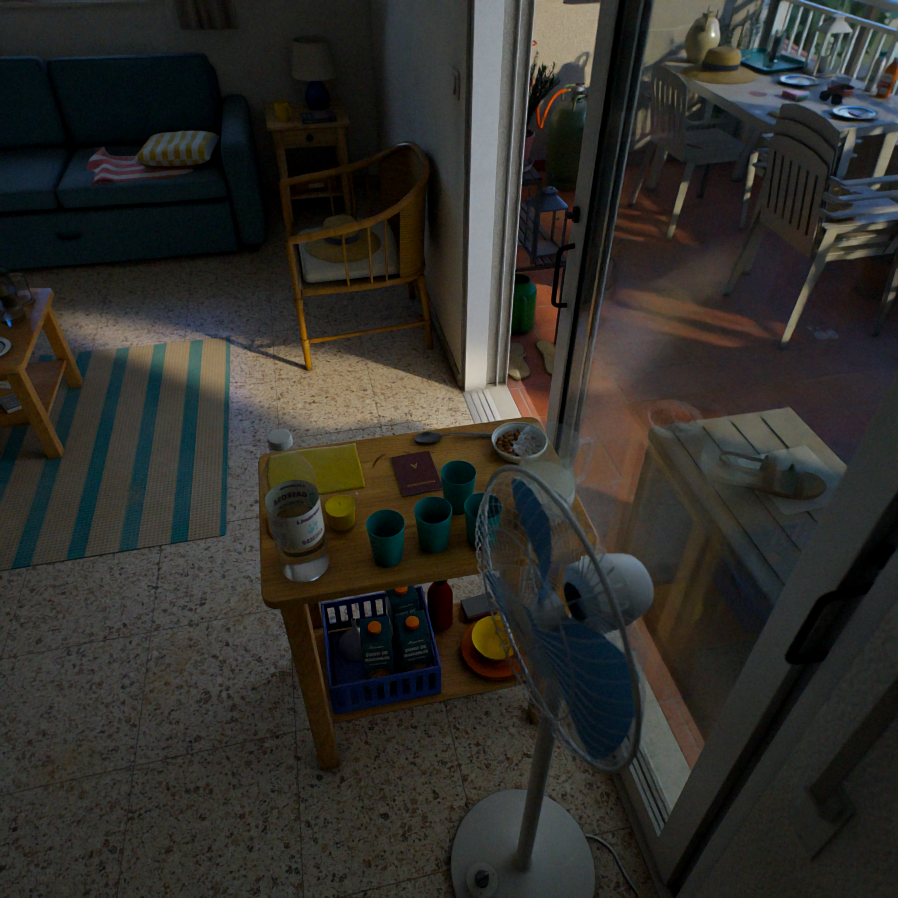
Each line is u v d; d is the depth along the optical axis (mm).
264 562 1349
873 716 784
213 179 3628
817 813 902
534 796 1348
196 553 2322
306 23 4020
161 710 1915
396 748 1832
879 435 784
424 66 2802
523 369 3080
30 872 1633
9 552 2325
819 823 960
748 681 1120
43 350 3216
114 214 3627
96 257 3747
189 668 2008
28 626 2118
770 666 1054
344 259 2813
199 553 2322
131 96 3818
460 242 2606
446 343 3141
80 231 3647
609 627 894
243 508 2474
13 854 1661
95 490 2538
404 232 2818
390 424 2820
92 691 1959
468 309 2716
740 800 1191
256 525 2414
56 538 2369
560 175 4525
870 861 880
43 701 1939
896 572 782
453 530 1409
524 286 3190
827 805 905
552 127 4402
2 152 3825
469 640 1869
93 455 2678
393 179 3176
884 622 793
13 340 2485
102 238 3691
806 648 977
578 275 1583
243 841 1672
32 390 2492
